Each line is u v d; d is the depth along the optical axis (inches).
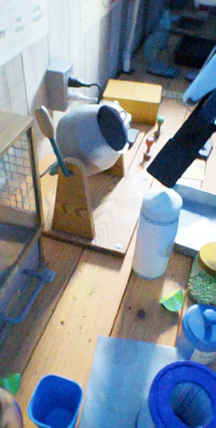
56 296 27.49
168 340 25.42
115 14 55.49
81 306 27.00
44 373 23.33
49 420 21.28
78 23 42.74
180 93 59.66
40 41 35.01
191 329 22.51
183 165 13.30
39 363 23.77
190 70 67.04
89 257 30.36
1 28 28.38
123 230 31.75
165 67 65.29
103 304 27.22
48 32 36.12
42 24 34.46
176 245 30.28
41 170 38.62
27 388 22.61
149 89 52.28
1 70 29.90
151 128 51.34
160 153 13.44
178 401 20.35
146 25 78.33
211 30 84.74
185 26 82.83
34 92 36.45
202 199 35.58
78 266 29.66
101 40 52.24
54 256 30.26
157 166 13.60
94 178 36.80
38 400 19.49
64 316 26.33
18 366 23.55
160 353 24.62
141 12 71.08
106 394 22.55
